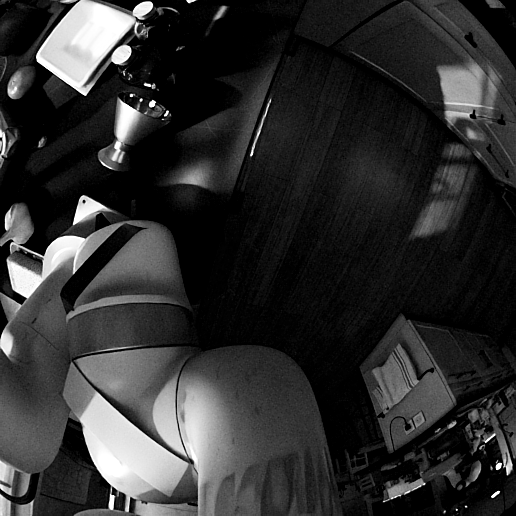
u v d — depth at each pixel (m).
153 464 0.064
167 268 0.131
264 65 0.193
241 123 0.224
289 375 0.088
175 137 0.227
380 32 0.438
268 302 1.484
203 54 0.184
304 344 1.675
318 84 0.922
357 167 1.118
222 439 0.059
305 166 1.120
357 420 2.492
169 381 0.087
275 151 1.084
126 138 0.186
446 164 1.076
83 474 0.961
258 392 0.074
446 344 1.340
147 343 0.097
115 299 0.099
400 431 1.117
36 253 0.263
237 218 1.236
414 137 1.020
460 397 0.854
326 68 0.877
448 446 0.760
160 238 0.138
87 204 0.249
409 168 1.107
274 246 1.313
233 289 1.432
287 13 0.158
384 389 1.340
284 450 0.054
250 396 0.072
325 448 0.068
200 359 0.095
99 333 0.091
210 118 0.220
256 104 0.215
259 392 0.074
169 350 0.102
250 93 0.209
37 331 0.121
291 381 0.085
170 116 0.206
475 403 0.848
